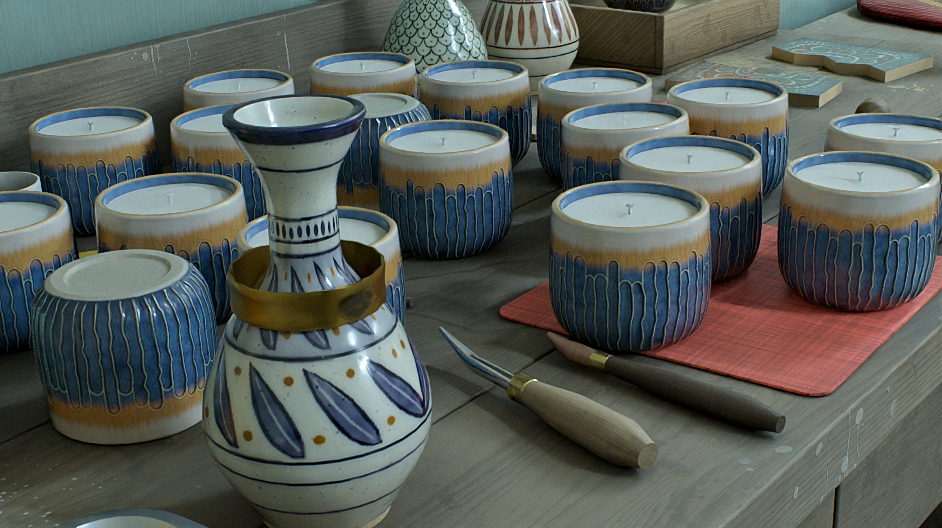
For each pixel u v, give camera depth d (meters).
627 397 0.685
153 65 1.073
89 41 1.044
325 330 0.534
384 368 0.543
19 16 0.992
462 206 0.855
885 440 0.776
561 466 0.622
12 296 0.740
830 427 0.649
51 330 0.641
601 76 1.050
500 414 0.673
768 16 1.481
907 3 2.036
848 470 0.680
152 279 0.662
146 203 0.790
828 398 0.677
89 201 0.926
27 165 0.999
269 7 1.185
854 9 2.119
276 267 0.543
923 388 0.751
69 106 1.018
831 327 0.752
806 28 1.995
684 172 0.780
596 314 0.715
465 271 0.858
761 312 0.775
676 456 0.627
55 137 0.914
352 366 0.535
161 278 0.657
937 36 1.988
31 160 0.938
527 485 0.607
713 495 0.594
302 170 0.520
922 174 0.780
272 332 0.535
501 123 1.033
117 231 0.757
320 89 1.080
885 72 1.279
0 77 0.975
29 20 0.999
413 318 0.790
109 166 0.923
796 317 0.766
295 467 0.533
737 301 0.791
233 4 1.152
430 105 1.039
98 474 0.630
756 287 0.810
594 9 1.370
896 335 0.745
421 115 0.959
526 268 0.859
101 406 0.645
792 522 0.633
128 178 0.933
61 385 0.649
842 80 1.297
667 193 0.761
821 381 0.689
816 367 0.705
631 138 0.871
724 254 0.797
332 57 1.127
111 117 0.984
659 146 0.852
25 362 0.751
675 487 0.601
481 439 0.649
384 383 0.542
